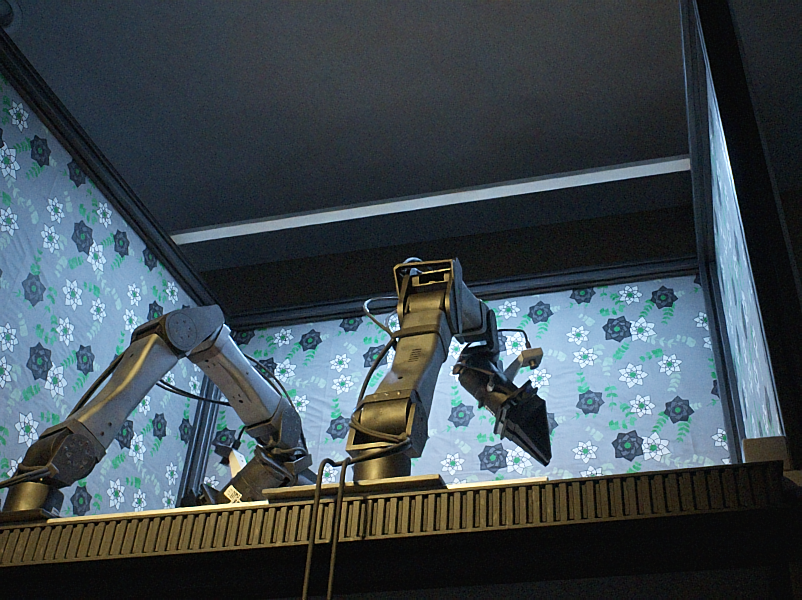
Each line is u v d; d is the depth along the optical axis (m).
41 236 1.787
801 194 3.263
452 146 3.212
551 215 3.411
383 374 2.264
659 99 3.042
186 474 2.174
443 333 1.230
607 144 3.177
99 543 0.910
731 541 0.811
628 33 2.880
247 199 3.422
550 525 0.815
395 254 3.520
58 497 1.103
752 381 1.594
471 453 2.082
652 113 3.081
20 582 0.950
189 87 3.089
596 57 2.944
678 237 3.271
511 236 3.445
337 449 2.168
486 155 3.233
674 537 0.825
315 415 2.238
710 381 2.054
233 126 3.193
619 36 2.888
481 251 3.434
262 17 2.896
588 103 3.065
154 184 3.391
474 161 3.253
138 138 3.247
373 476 0.986
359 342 2.339
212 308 1.420
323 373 2.307
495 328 1.550
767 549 0.803
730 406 1.974
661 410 2.039
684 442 1.982
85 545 0.911
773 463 0.802
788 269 0.952
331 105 3.115
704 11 1.216
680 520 0.802
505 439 2.084
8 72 1.729
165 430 2.133
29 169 1.777
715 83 1.133
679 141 3.155
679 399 2.045
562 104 3.072
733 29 1.184
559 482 0.837
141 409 2.048
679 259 2.227
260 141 3.233
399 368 1.159
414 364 1.161
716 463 1.938
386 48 2.954
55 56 3.027
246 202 3.432
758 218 1.009
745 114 1.092
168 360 1.318
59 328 1.805
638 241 3.300
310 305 2.398
